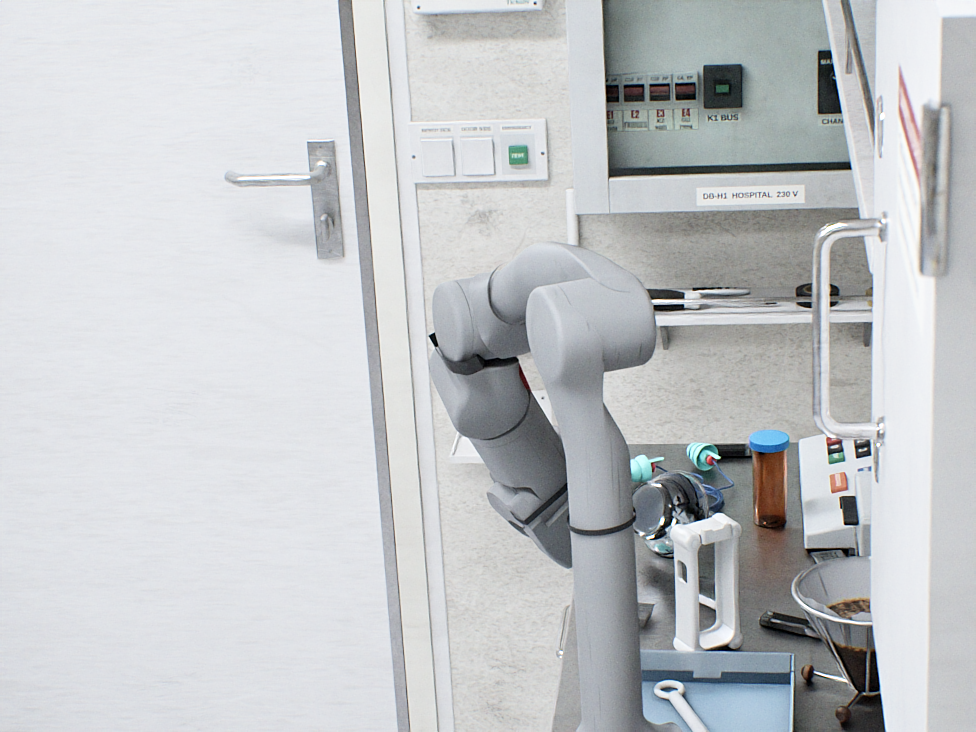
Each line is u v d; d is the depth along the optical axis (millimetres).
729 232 3161
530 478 1775
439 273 3233
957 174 853
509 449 1739
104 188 3239
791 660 1871
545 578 3402
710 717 1814
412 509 3370
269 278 3264
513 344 1646
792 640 1976
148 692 3556
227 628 3495
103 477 3419
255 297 3278
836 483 2217
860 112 1650
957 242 863
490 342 1634
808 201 2977
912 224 980
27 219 3271
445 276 3234
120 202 3245
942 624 926
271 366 3317
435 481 3356
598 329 1421
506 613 3432
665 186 2991
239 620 3488
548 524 1813
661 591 2085
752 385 3245
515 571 3403
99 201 3248
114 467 3410
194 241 3255
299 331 3290
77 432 3394
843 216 3133
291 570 3444
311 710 3535
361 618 3462
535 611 3426
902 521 1077
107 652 3536
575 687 1916
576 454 1465
